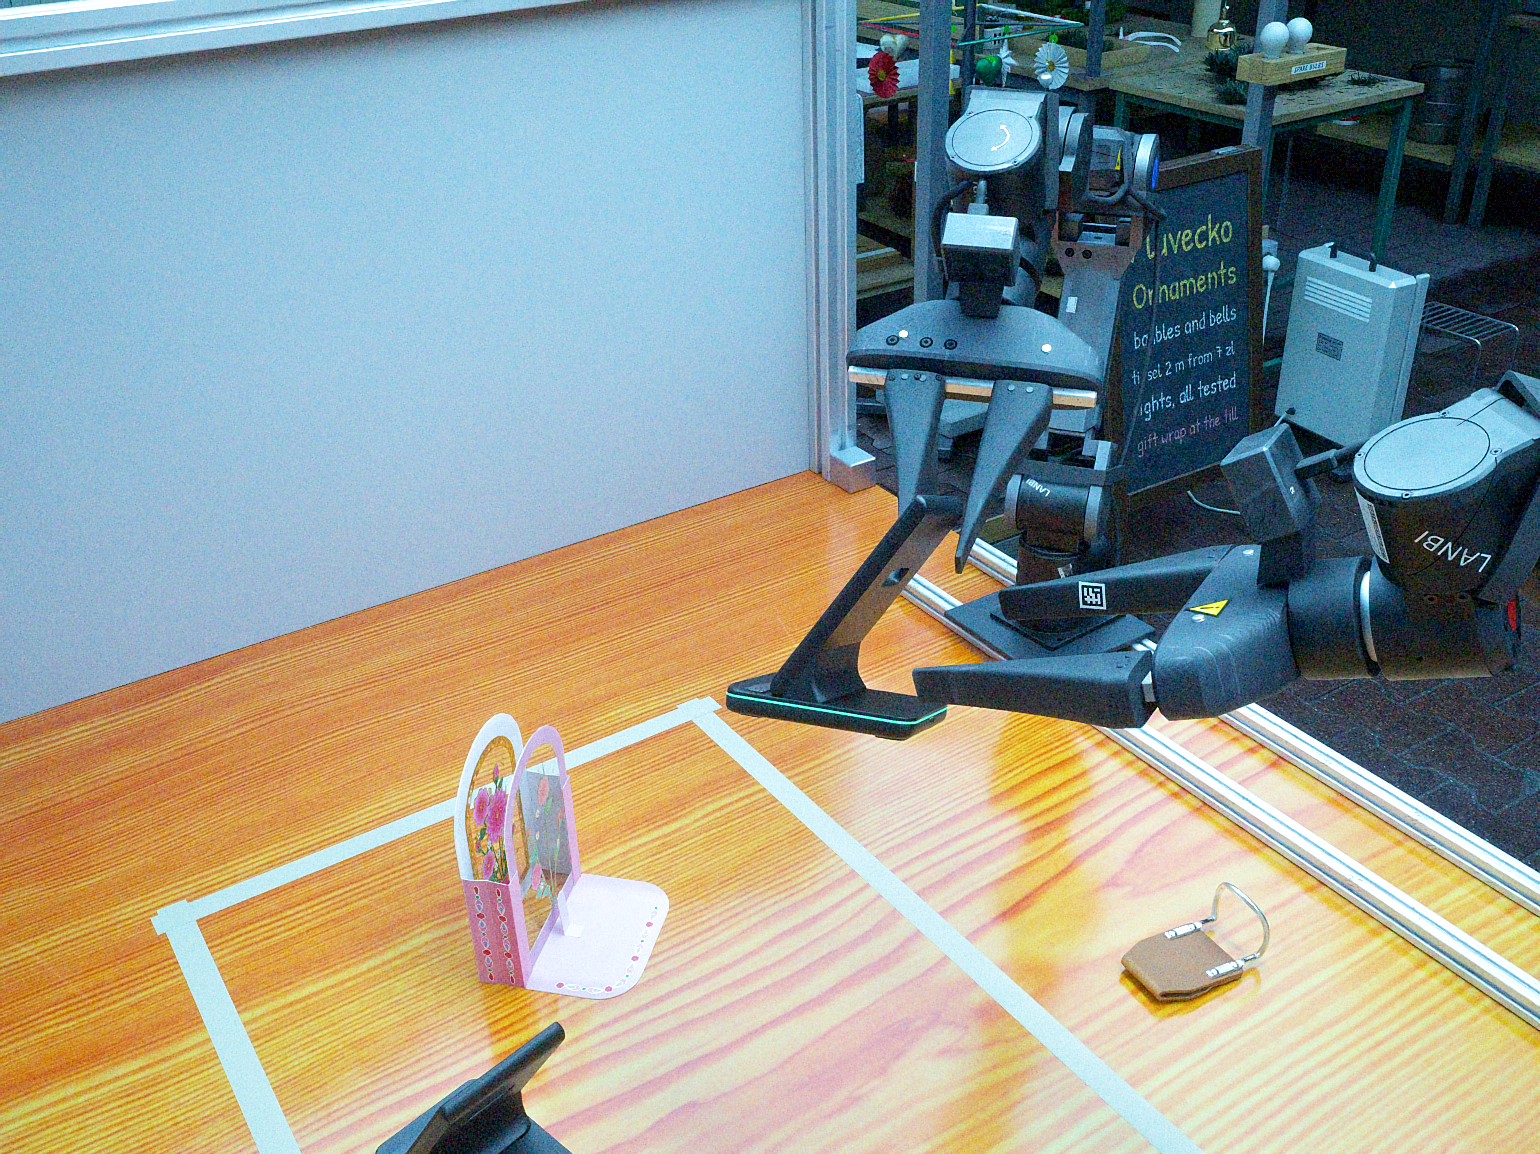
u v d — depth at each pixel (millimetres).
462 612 1473
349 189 1302
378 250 1339
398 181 1323
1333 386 3627
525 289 1435
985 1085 947
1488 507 592
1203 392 3222
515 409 1483
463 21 1296
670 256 1508
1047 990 1015
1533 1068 945
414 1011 1016
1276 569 680
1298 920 1066
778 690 810
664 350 1551
